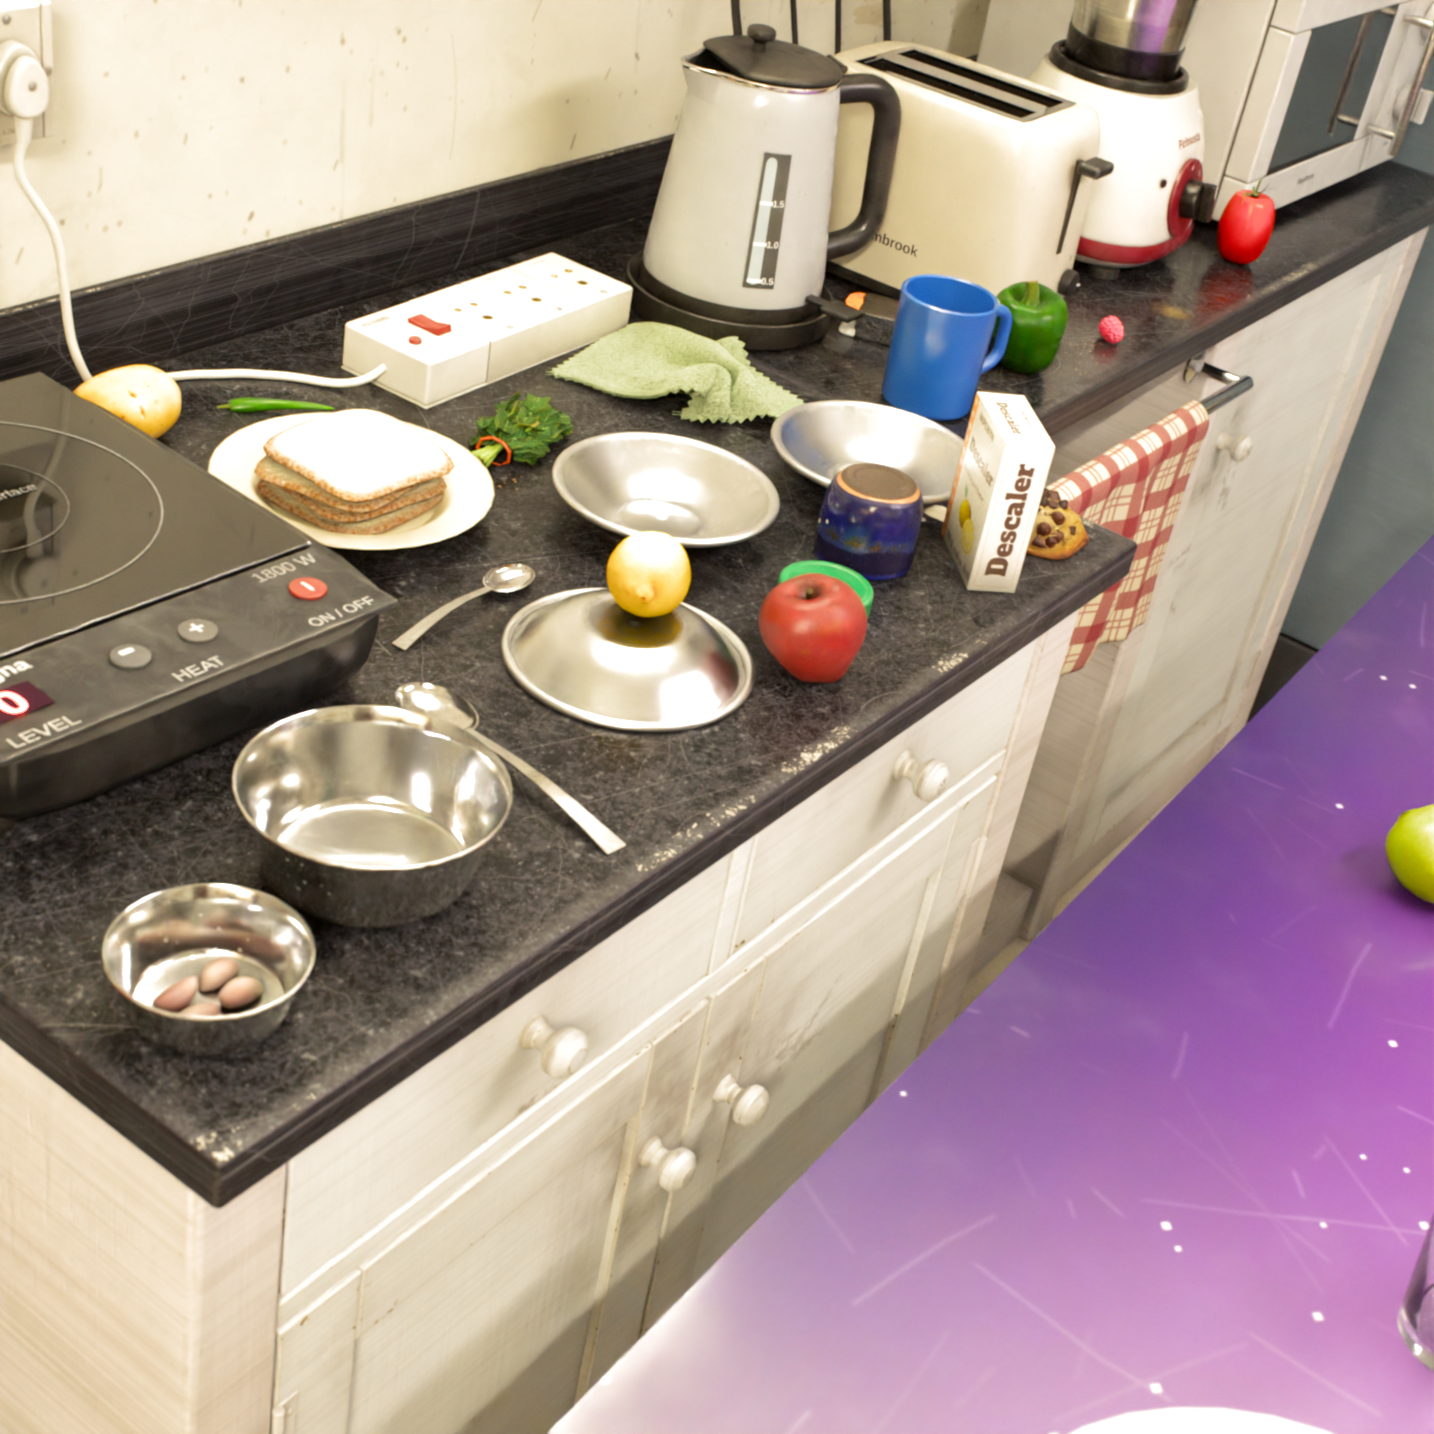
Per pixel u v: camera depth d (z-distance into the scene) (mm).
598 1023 1209
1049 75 1958
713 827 1154
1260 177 2144
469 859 1023
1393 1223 1170
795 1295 1054
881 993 1643
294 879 1010
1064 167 1766
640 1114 1327
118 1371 1048
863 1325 1046
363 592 1183
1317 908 1414
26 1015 947
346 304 1657
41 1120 995
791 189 1660
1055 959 1319
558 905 1074
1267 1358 1072
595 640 1242
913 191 1795
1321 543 2830
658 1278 1496
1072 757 2369
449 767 1102
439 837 1102
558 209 1824
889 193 1809
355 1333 1135
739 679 1278
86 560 1160
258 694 1114
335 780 1106
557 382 1601
